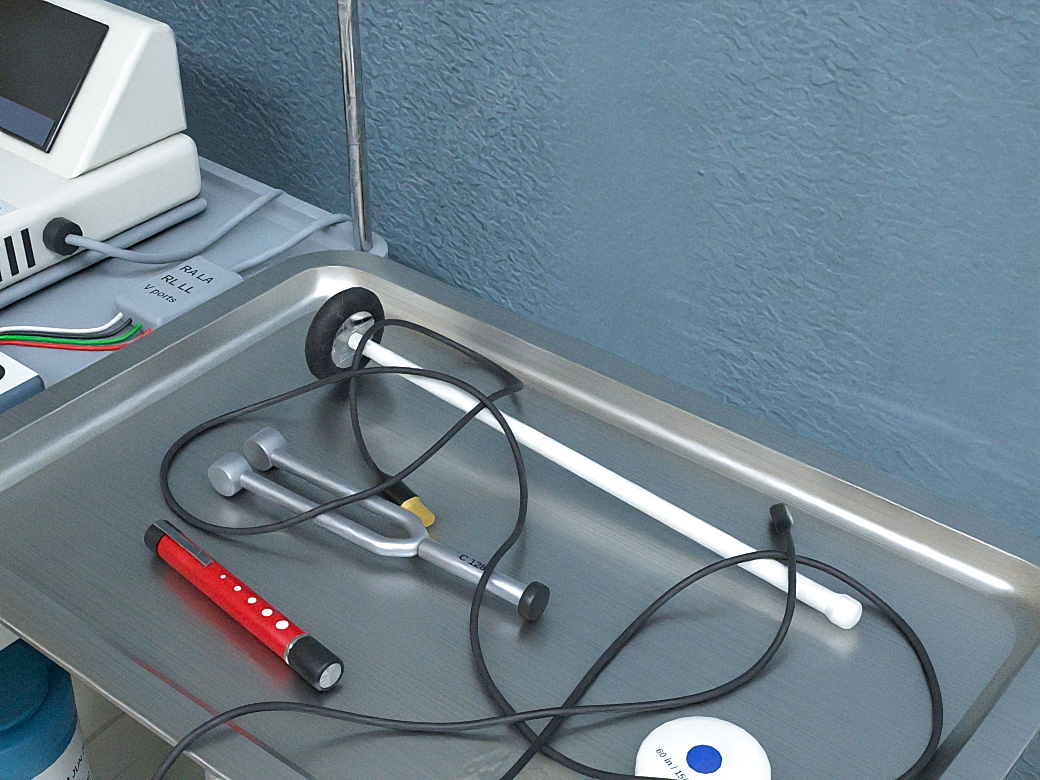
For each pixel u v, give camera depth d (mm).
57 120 988
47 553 715
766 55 848
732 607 687
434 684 649
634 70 912
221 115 1192
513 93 983
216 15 1141
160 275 968
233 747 597
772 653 656
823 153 853
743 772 592
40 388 848
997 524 706
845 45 814
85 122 981
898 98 808
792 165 870
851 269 876
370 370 783
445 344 856
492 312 851
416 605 688
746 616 683
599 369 807
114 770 1226
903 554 716
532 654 663
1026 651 661
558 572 706
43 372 912
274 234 1046
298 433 791
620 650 665
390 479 730
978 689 648
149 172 1006
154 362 818
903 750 620
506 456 776
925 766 614
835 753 619
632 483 728
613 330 1022
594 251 1000
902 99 806
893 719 634
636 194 955
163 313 932
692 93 892
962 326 846
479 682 650
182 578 702
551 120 973
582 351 820
